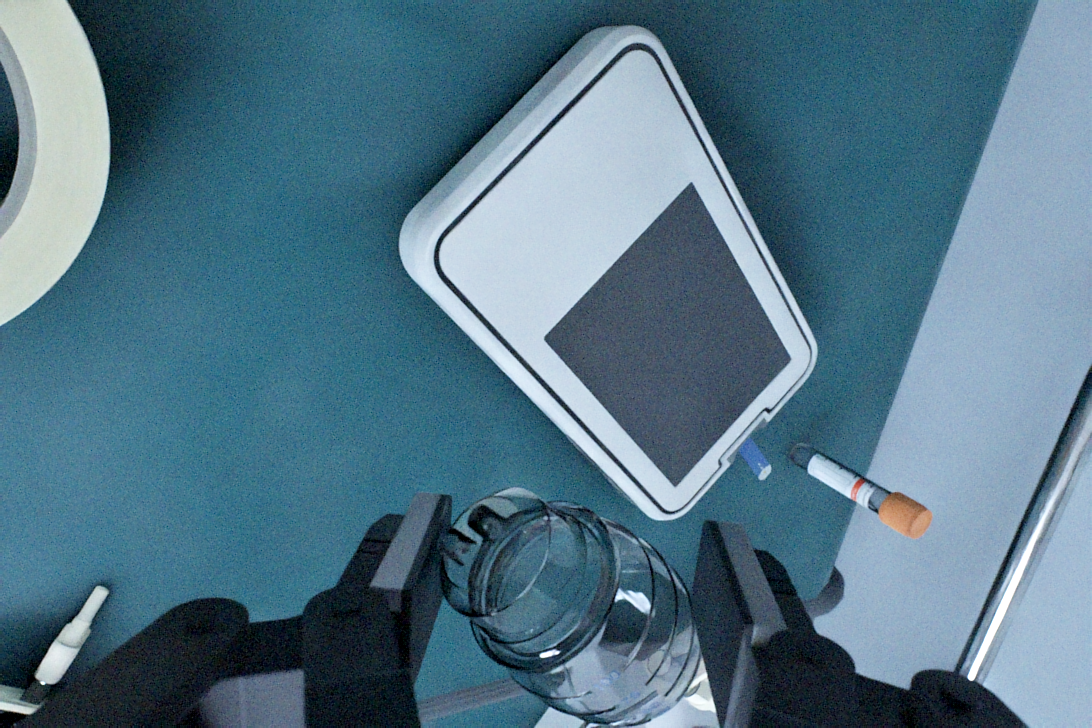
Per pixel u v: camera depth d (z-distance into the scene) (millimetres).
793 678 99
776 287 315
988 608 442
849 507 459
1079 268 488
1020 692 525
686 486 332
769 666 101
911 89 345
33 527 224
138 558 244
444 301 239
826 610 492
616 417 295
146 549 245
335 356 253
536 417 307
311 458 262
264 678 98
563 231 249
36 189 163
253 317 234
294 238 231
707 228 281
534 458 315
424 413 279
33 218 164
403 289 256
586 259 258
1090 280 483
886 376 425
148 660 92
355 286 247
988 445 540
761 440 389
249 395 243
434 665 331
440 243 230
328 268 240
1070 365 494
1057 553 503
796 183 331
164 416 232
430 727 345
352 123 227
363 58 221
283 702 100
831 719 92
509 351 258
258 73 209
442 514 137
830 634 661
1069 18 490
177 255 216
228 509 254
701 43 279
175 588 255
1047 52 502
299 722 102
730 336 310
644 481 316
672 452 319
